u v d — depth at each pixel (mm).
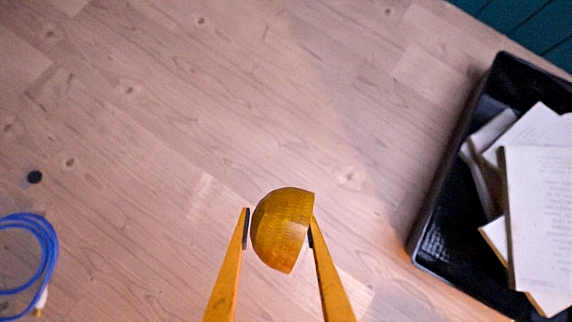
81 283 427
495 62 449
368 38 540
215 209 459
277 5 548
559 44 687
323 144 491
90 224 446
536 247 368
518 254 369
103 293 425
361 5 556
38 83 493
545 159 393
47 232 437
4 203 447
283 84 512
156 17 531
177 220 453
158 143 479
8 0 526
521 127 430
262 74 515
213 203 461
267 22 539
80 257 435
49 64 501
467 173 489
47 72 498
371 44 538
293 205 165
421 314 437
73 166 464
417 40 544
